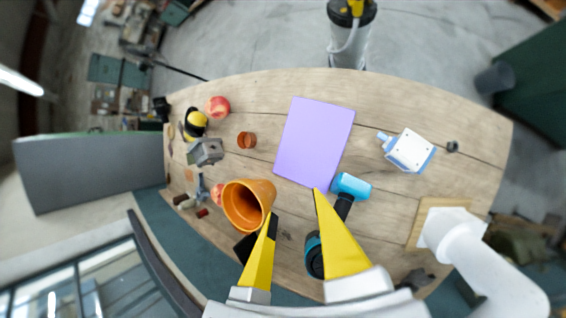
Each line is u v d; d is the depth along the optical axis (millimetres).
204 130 503
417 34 549
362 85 254
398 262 262
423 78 643
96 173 410
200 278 335
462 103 144
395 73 747
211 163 454
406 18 542
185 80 1890
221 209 531
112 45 1397
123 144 561
